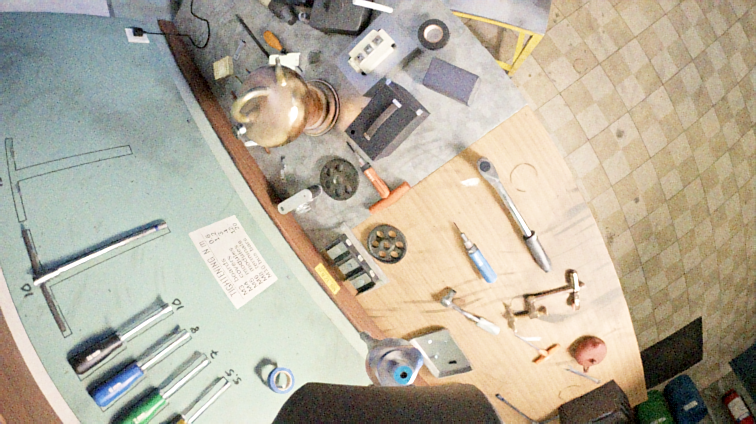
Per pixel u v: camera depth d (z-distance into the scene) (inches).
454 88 18.48
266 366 19.42
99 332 11.02
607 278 19.93
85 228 13.23
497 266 24.27
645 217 41.79
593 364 19.64
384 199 25.78
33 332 7.23
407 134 22.64
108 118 18.08
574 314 22.20
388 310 30.88
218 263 21.57
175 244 19.15
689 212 36.01
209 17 28.52
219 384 15.63
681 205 36.81
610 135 41.45
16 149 9.52
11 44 9.03
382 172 26.04
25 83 10.67
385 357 5.18
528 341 25.07
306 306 26.52
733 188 28.29
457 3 23.09
